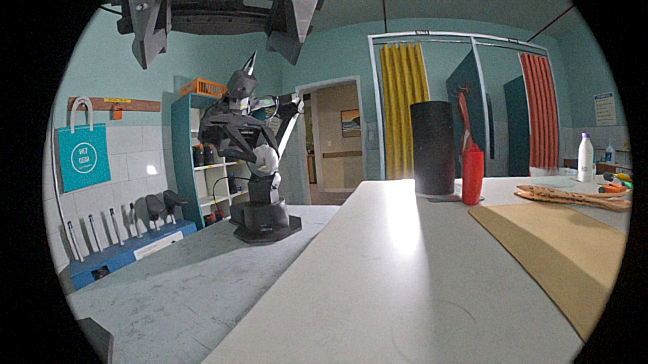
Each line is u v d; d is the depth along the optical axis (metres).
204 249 0.386
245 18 0.092
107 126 0.632
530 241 0.140
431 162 0.356
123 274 0.217
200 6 0.077
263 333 0.094
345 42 2.537
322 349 0.084
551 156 1.115
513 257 0.130
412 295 0.123
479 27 1.863
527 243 0.139
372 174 2.820
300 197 3.217
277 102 0.501
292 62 0.064
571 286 0.061
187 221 1.186
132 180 0.861
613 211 0.099
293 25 0.061
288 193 3.190
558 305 0.056
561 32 1.091
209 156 1.345
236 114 0.303
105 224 0.625
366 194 0.465
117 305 0.137
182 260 0.323
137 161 0.900
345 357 0.078
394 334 0.090
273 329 0.099
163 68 0.992
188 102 1.067
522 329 0.059
